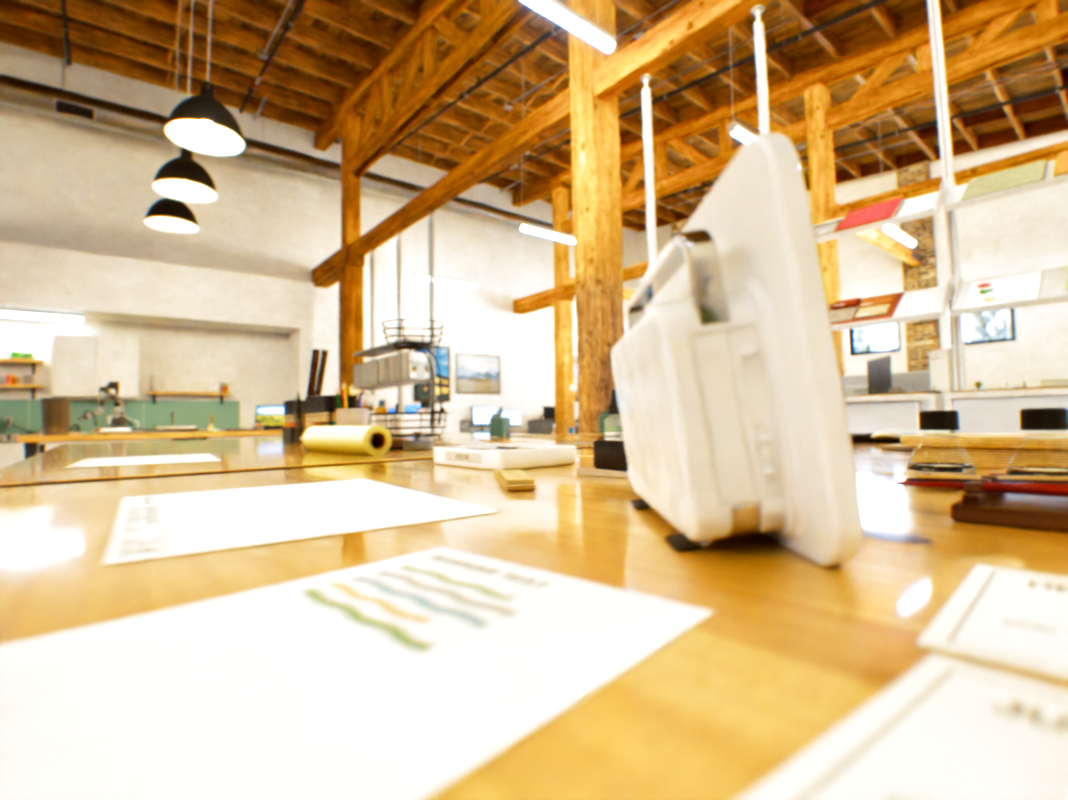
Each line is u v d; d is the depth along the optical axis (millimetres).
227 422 7902
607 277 3935
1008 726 100
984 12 5381
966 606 165
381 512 368
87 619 170
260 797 87
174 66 7258
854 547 202
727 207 255
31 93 6165
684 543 251
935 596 177
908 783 86
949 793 83
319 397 1566
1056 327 8020
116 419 5115
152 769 94
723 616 166
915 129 7736
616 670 131
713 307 230
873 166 10007
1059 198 7975
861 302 2604
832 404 200
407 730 107
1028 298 2007
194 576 219
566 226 10434
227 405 7911
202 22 6416
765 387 228
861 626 155
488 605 180
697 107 8220
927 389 2895
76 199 7022
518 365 11736
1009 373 8475
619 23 6449
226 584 208
